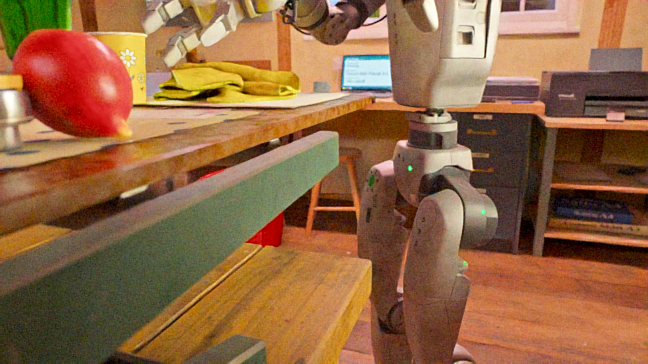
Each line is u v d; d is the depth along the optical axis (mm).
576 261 2006
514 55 2392
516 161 1967
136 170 233
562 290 1749
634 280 1821
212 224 226
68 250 152
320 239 2302
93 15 3272
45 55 263
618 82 1886
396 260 921
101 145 277
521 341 1431
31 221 179
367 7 800
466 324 1530
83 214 242
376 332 985
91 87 271
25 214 176
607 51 2160
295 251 496
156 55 2932
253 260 474
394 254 913
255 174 266
